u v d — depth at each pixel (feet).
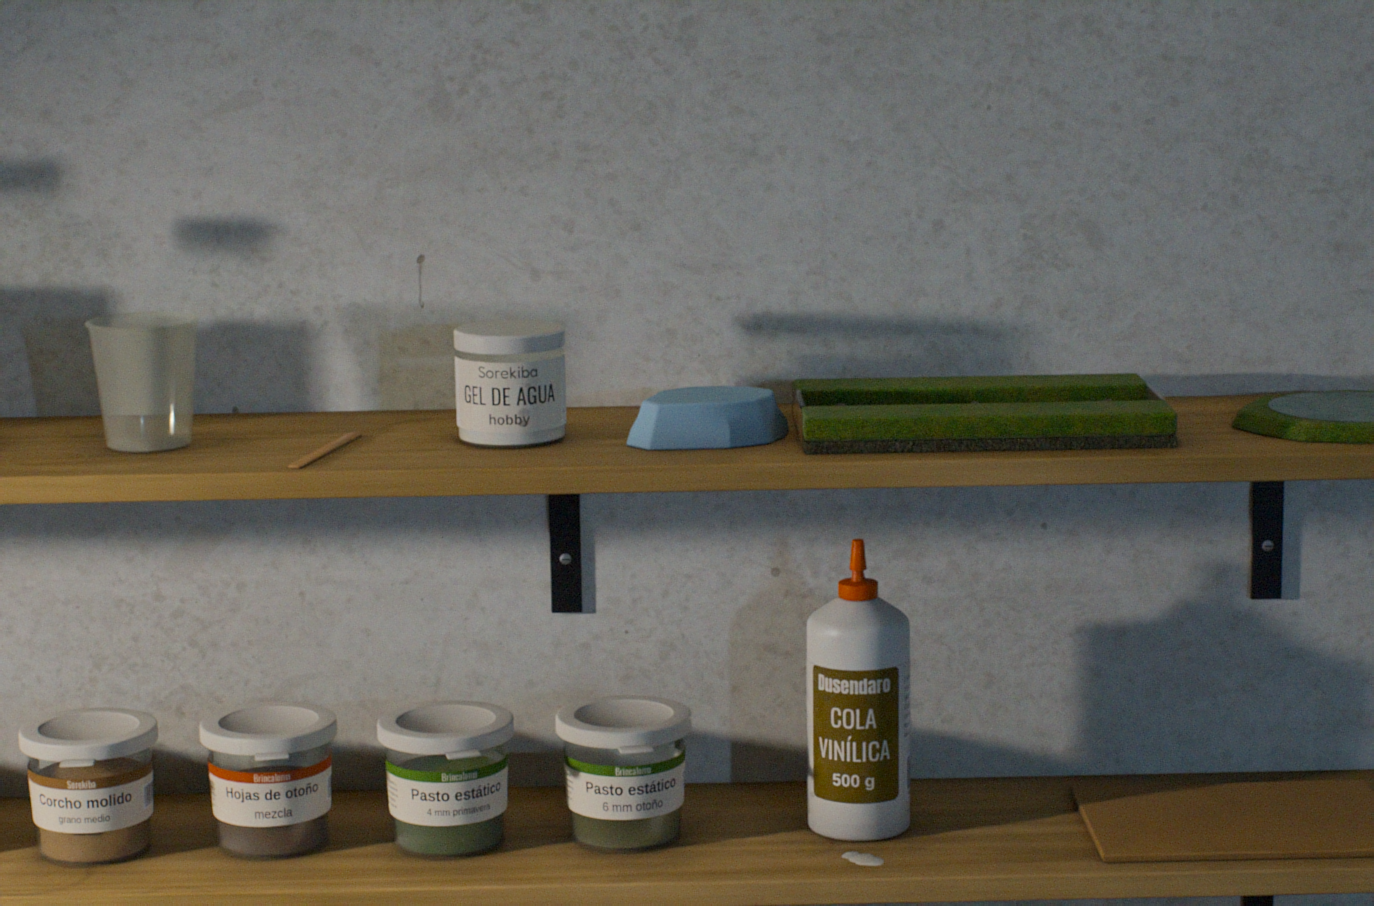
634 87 6.619
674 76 6.616
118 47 6.575
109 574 6.817
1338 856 6.347
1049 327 6.750
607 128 6.636
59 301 6.687
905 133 6.653
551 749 6.925
